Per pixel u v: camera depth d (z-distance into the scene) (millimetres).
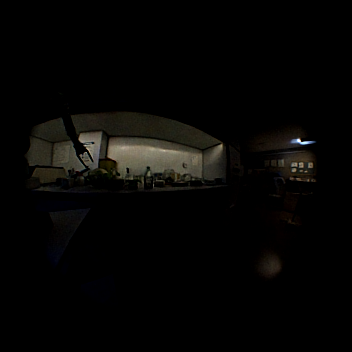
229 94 452
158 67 268
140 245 435
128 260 398
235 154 867
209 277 309
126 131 675
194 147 1211
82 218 145
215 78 312
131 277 307
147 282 292
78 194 233
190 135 814
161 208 470
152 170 983
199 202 602
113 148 745
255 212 1213
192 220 600
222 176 907
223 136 687
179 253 630
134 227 409
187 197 543
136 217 411
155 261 535
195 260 536
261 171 1774
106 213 333
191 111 481
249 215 1178
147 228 446
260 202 1709
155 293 204
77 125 304
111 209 346
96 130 497
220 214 796
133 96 294
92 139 501
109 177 438
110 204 343
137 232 420
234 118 862
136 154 876
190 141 991
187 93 443
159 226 480
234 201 1009
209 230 766
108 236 336
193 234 642
